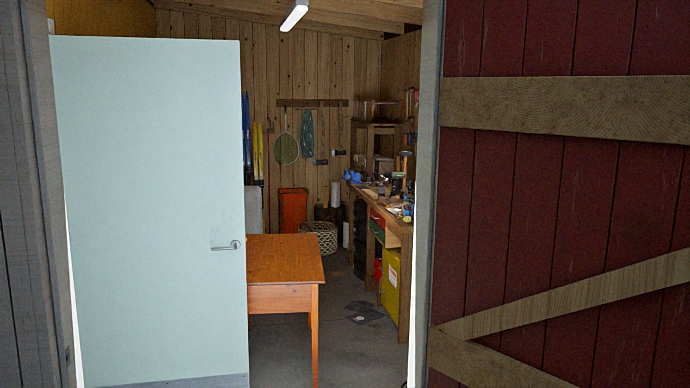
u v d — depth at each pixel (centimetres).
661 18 91.7
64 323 131.2
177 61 240.0
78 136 238.0
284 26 397.0
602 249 104.6
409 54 511.3
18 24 112.6
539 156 112.3
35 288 121.7
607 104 98.3
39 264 120.8
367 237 448.9
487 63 119.0
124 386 266.5
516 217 118.4
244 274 267.3
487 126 118.6
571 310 108.9
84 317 255.4
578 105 102.4
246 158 592.2
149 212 251.3
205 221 257.7
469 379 131.9
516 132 115.8
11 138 114.2
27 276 120.8
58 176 130.1
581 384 111.6
